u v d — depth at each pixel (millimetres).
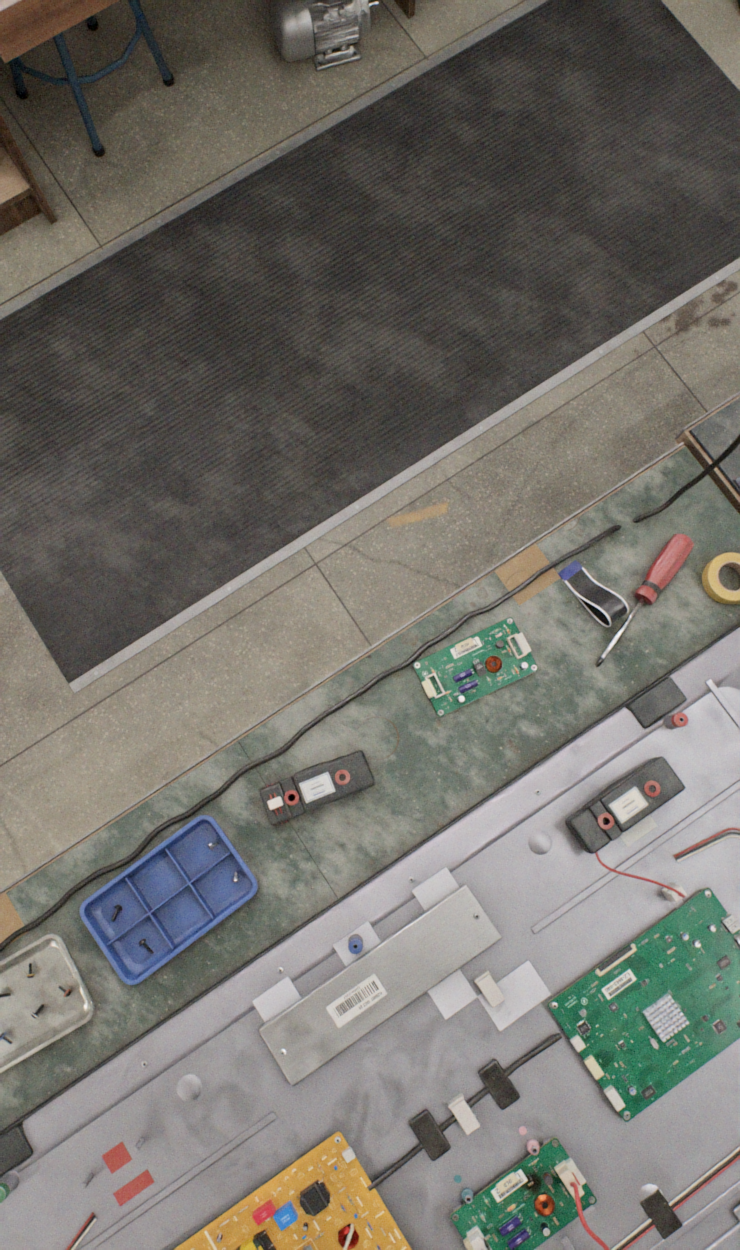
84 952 921
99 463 1848
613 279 1922
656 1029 847
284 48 1955
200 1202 833
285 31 1920
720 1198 830
